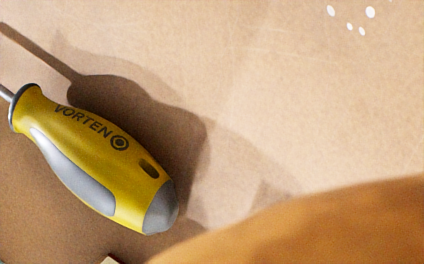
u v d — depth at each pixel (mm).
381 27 248
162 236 381
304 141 294
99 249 423
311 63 275
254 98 302
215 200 344
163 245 384
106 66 353
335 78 271
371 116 267
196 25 305
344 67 266
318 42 269
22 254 483
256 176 321
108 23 339
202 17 301
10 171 449
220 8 293
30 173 436
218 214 347
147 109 347
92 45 352
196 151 338
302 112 289
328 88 275
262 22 282
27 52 387
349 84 268
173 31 315
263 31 284
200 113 326
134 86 346
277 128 301
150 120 349
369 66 258
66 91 381
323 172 295
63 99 385
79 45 358
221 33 298
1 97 421
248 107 306
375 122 267
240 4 285
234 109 312
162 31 319
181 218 366
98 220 412
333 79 272
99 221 412
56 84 383
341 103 274
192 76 319
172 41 318
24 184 445
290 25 274
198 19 303
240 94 306
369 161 277
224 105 315
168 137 346
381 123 266
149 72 336
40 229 455
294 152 301
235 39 295
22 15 376
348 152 282
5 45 397
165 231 378
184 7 305
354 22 254
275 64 287
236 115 313
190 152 341
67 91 380
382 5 244
